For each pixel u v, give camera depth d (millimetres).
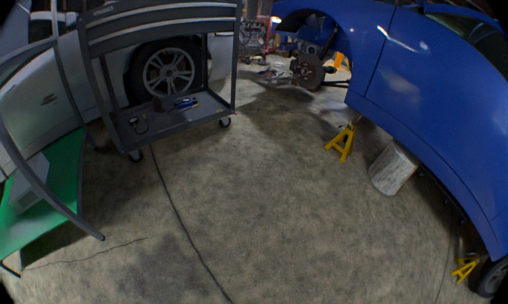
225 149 1090
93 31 343
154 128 963
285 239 711
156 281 499
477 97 240
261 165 1023
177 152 1027
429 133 556
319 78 1100
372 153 1234
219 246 661
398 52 535
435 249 582
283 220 781
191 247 639
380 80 693
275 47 3374
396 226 753
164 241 634
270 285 557
